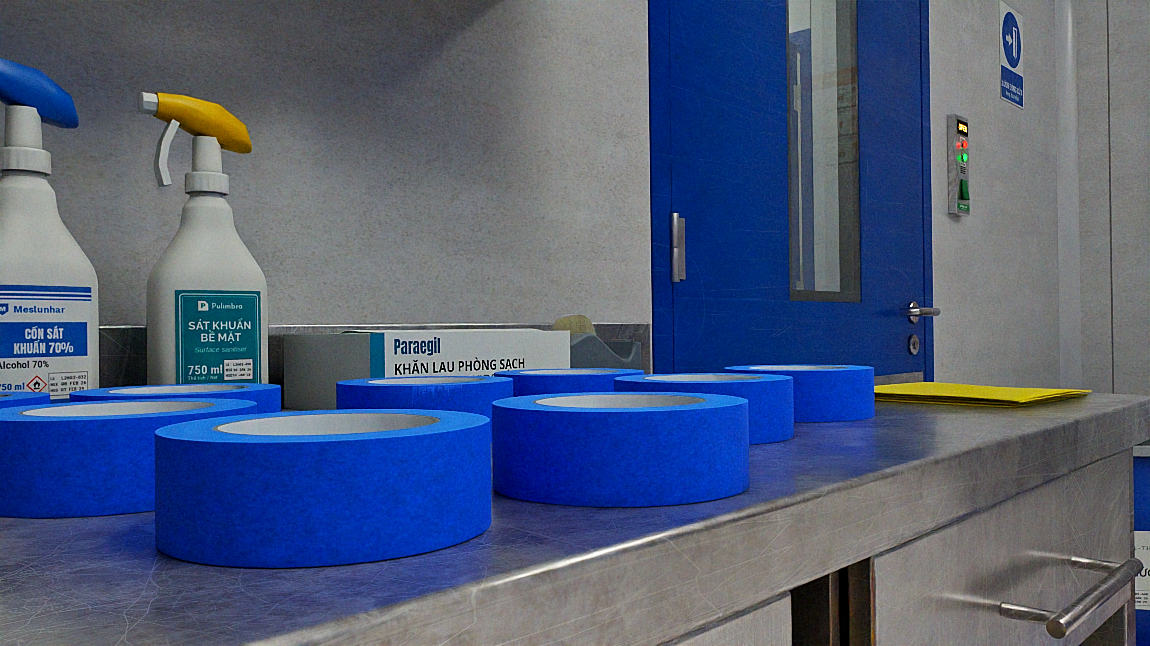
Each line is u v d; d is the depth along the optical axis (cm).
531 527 33.3
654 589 31.8
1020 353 272.1
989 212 254.7
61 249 65.8
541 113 127.5
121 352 79.3
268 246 97.5
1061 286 301.4
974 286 245.8
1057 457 65.5
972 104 246.3
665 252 147.2
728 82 161.3
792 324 176.3
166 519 29.8
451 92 115.8
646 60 144.6
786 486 41.2
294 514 28.0
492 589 26.5
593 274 134.9
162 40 89.6
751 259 166.0
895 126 211.0
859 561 47.4
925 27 223.6
